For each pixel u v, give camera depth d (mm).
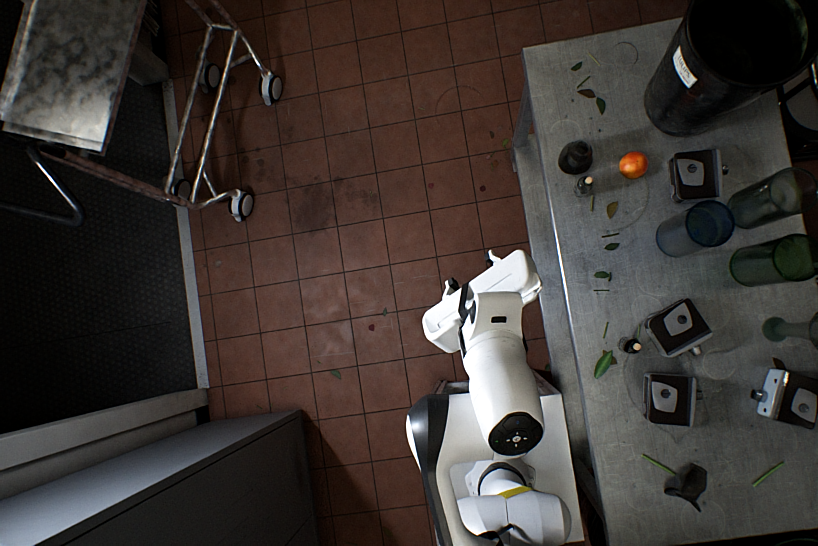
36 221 2423
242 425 1977
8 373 2388
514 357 699
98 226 2394
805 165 2133
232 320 2308
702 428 1292
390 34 2326
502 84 2266
